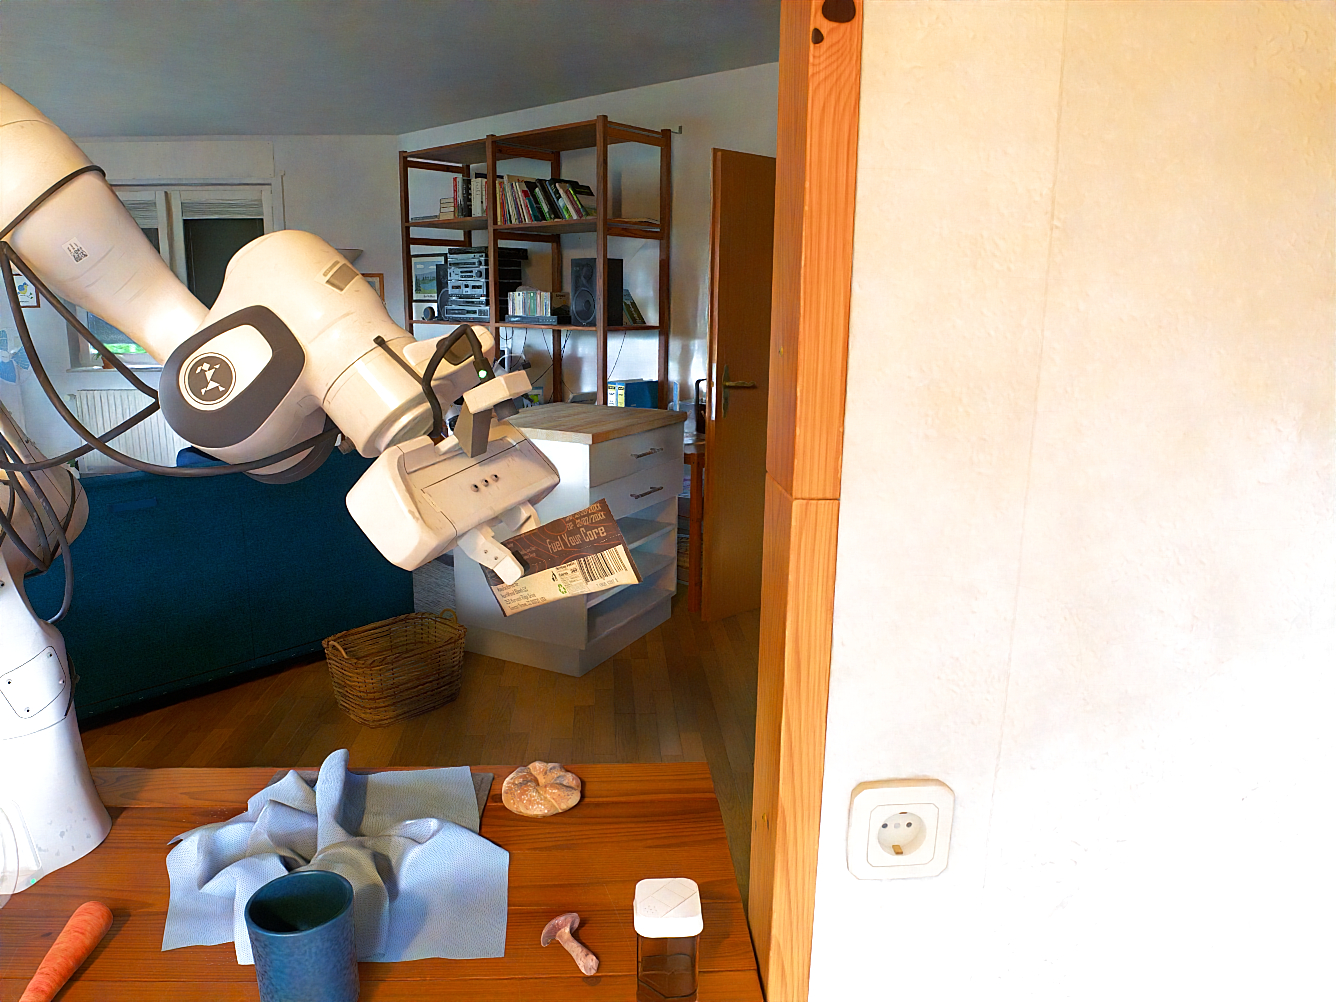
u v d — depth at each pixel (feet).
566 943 2.490
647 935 2.259
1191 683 2.303
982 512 2.157
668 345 16.534
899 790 2.231
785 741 2.234
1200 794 2.381
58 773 2.819
